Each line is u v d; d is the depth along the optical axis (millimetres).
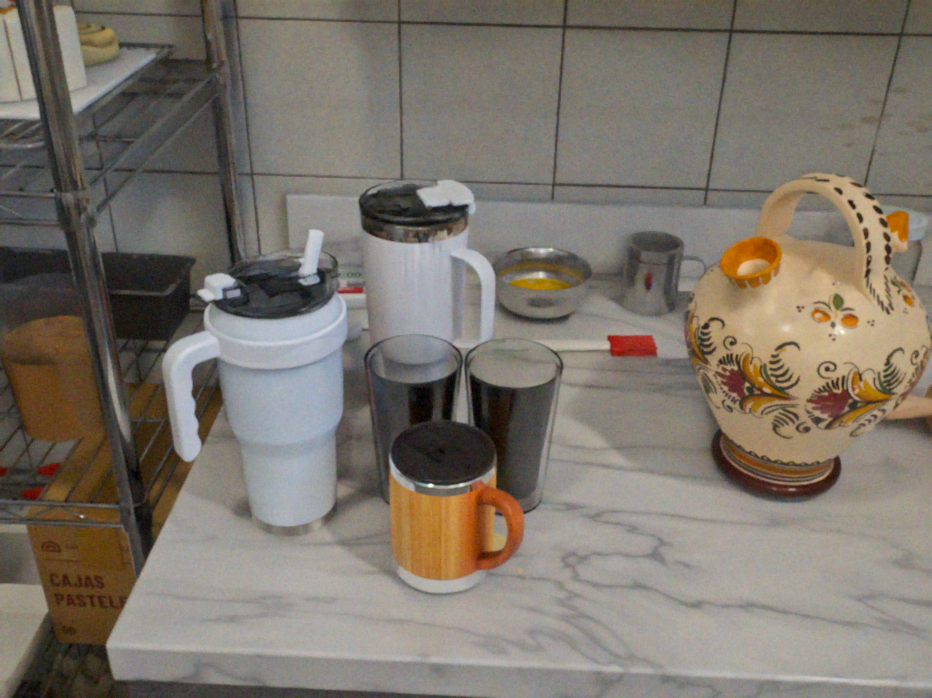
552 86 1198
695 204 1266
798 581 797
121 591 1141
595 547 829
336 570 799
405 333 896
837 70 1172
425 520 735
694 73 1182
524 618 756
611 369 1088
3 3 907
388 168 1260
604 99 1203
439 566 756
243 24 1178
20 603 1232
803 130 1210
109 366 854
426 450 753
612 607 768
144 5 1172
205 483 896
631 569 806
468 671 722
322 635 737
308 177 1272
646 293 1186
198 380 1440
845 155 1224
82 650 1741
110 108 1238
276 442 770
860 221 757
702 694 722
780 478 878
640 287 1186
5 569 1298
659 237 1182
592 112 1211
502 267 1224
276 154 1258
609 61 1179
